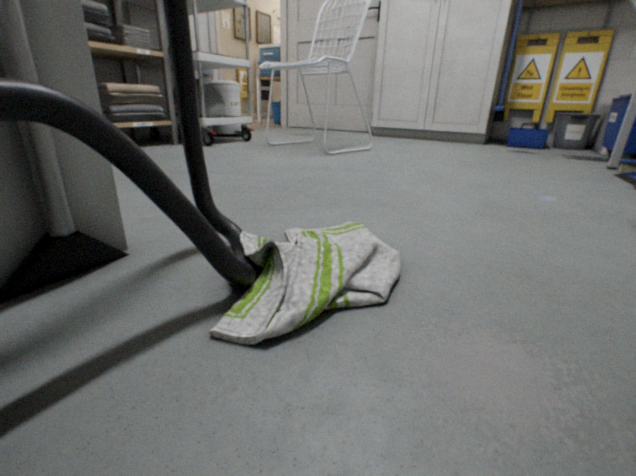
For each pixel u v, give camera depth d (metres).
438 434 0.270
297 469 0.241
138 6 2.010
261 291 0.454
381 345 0.370
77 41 0.458
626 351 0.369
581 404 0.300
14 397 0.291
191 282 0.487
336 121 3.270
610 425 0.281
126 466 0.239
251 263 0.522
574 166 1.602
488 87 2.273
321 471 0.240
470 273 0.535
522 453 0.256
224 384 0.312
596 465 0.248
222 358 0.344
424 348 0.367
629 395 0.311
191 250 0.590
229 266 0.415
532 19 2.395
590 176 1.366
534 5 2.314
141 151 0.335
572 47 2.297
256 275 0.512
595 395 0.310
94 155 0.509
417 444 0.261
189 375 0.321
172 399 0.294
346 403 0.296
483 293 0.478
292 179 1.154
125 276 0.497
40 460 0.241
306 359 0.347
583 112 2.356
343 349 0.362
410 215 0.810
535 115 2.503
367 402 0.298
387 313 0.427
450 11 2.260
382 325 0.404
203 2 1.904
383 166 1.444
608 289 0.497
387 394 0.307
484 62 2.248
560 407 0.296
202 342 0.366
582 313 0.436
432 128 2.540
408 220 0.775
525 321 0.417
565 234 0.715
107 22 1.548
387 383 0.319
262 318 0.395
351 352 0.358
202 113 1.854
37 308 0.415
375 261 0.535
